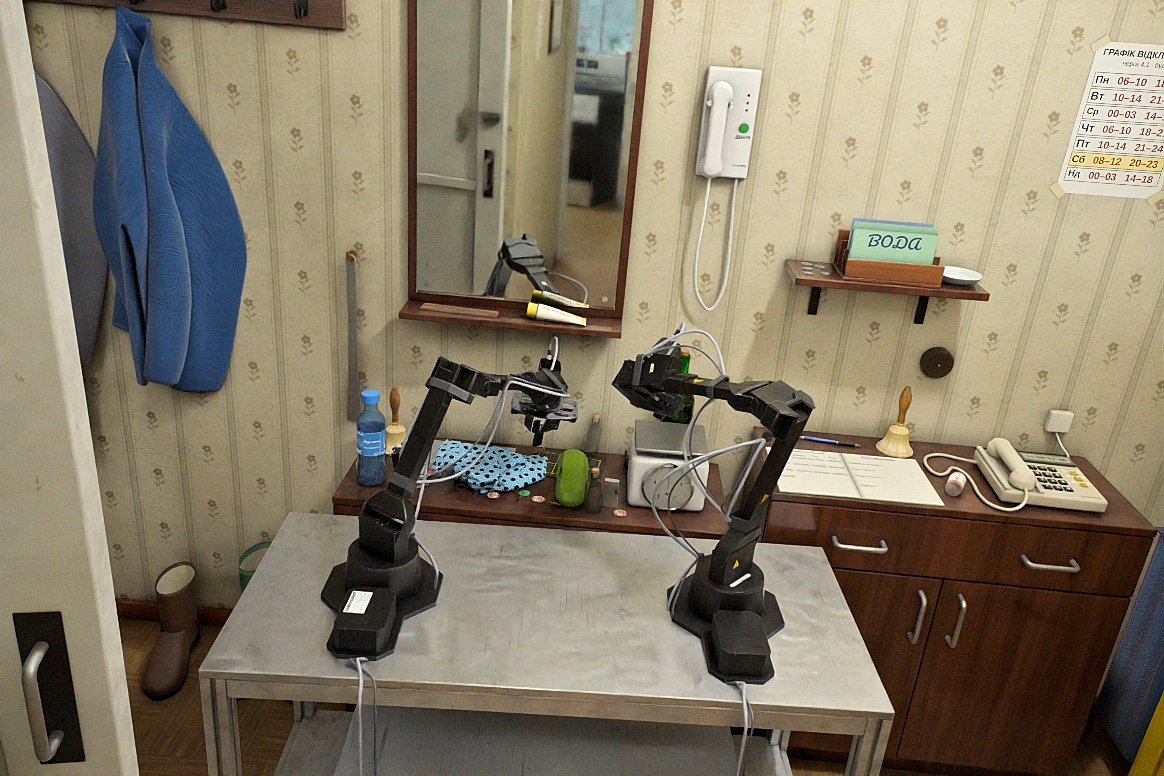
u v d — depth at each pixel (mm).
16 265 691
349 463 2332
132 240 1975
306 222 2093
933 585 1980
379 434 1985
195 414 2302
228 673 1453
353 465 2114
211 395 2279
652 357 1674
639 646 1579
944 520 1917
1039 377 2137
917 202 1997
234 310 2184
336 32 1931
